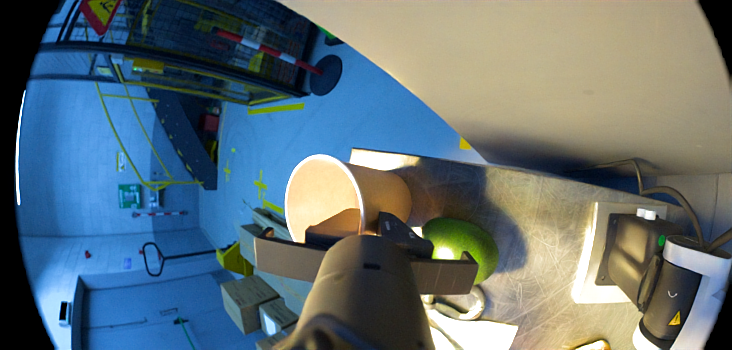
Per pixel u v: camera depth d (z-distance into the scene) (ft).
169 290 5.564
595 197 0.600
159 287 5.377
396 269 0.323
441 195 0.954
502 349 0.744
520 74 0.356
